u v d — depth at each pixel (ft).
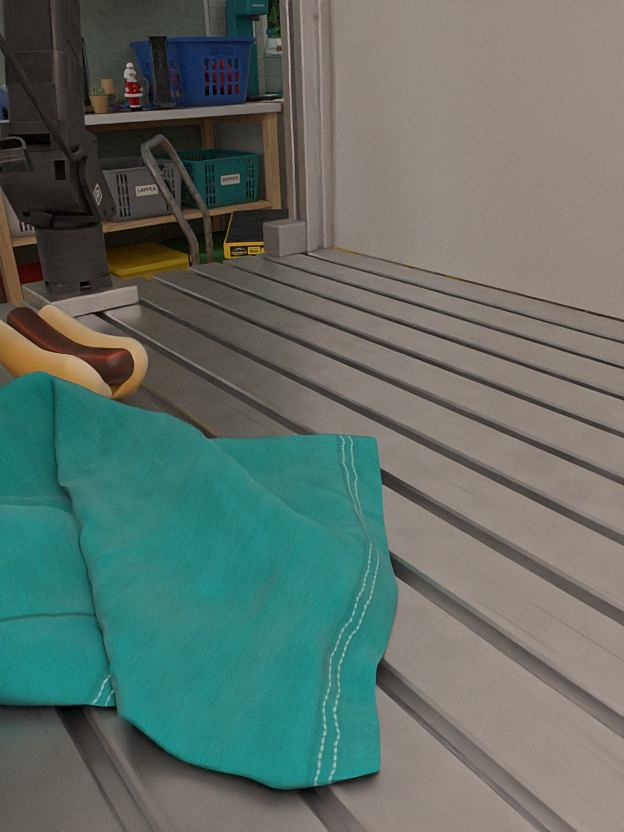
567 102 1.942
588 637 0.898
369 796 0.710
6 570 0.893
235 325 2.053
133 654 0.805
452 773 0.731
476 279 2.373
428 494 1.210
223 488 1.074
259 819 0.692
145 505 1.111
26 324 1.660
